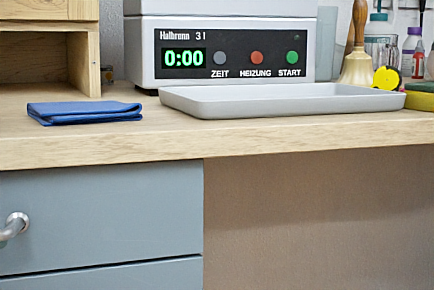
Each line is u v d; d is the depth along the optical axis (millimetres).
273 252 1416
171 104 763
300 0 940
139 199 628
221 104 672
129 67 993
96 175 609
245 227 1381
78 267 631
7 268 597
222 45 914
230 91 853
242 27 920
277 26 936
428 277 1577
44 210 599
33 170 589
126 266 637
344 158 1433
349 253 1485
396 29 1416
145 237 638
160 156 612
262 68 939
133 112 665
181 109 730
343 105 729
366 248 1498
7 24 832
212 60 914
